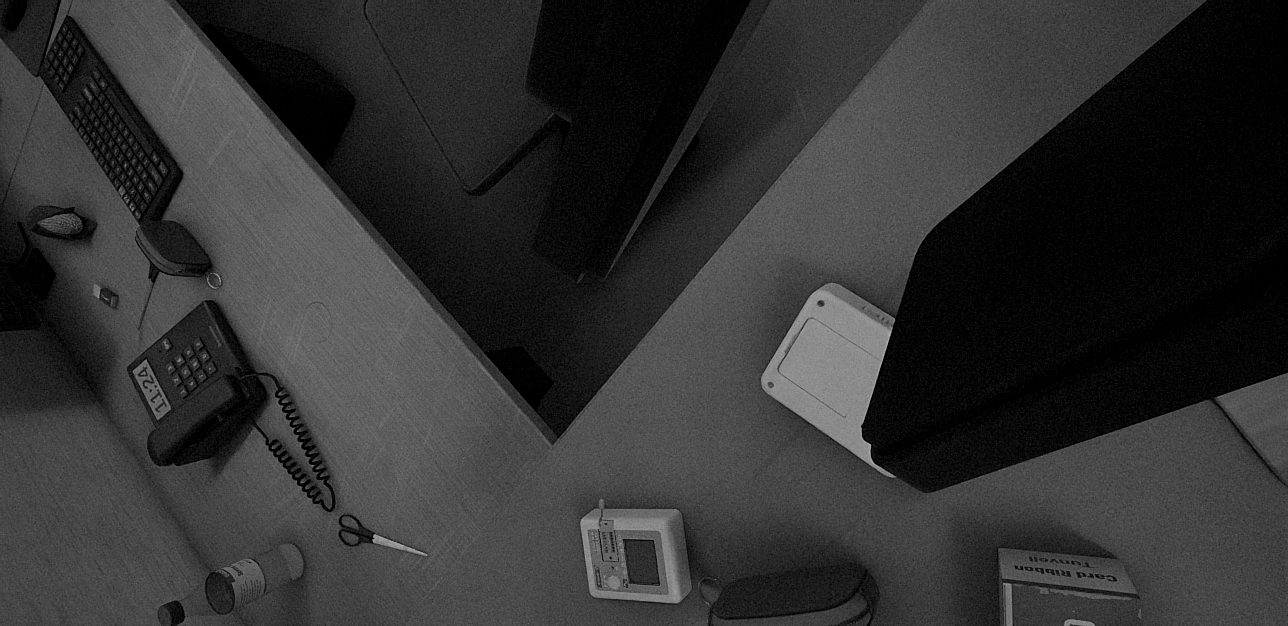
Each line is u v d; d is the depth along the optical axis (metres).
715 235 1.538
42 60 1.336
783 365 0.500
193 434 1.132
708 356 0.561
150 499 1.274
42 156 1.369
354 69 1.968
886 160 0.490
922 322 0.067
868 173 0.496
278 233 1.086
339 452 1.067
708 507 0.573
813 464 0.531
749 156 1.489
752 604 0.494
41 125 1.361
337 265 1.035
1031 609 0.420
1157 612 0.442
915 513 0.501
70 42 1.269
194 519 1.248
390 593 1.044
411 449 1.000
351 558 1.075
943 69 0.469
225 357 1.126
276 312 1.103
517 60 1.177
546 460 0.640
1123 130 0.053
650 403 0.588
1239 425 0.409
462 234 1.848
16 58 1.381
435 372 0.968
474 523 0.960
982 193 0.071
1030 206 0.060
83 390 1.352
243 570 1.040
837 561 0.529
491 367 0.942
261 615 1.186
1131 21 0.422
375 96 1.942
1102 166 0.053
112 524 1.199
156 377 1.158
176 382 1.143
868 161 0.495
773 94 1.455
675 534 0.567
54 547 1.117
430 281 1.910
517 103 1.189
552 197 0.055
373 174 1.970
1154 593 0.442
